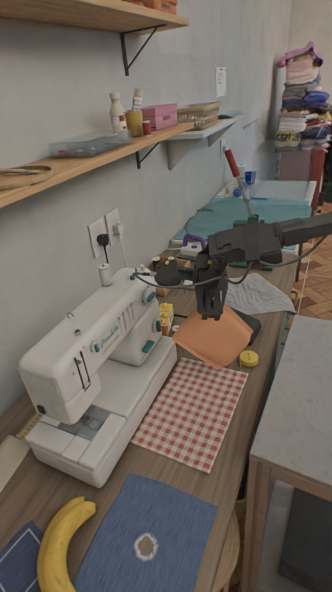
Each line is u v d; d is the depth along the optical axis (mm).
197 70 1709
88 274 1137
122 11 801
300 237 530
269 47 3103
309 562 920
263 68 3008
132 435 725
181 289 1248
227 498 612
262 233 546
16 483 678
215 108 1492
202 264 611
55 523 576
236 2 2096
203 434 727
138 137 1051
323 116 3188
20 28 774
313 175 3202
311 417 692
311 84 3236
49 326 1002
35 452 683
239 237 558
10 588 531
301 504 1045
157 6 1000
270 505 1144
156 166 1462
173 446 710
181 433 735
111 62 1085
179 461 681
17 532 600
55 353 568
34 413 824
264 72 3066
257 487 697
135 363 795
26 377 572
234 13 2092
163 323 995
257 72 2832
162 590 510
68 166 743
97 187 1113
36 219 898
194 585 511
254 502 726
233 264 1347
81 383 591
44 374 544
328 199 4005
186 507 606
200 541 559
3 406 889
